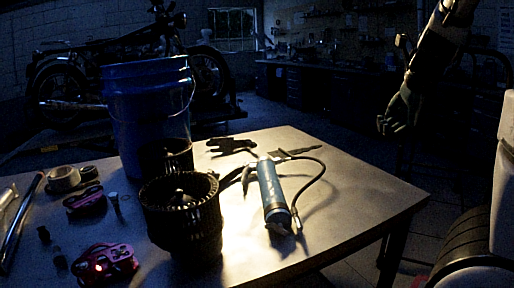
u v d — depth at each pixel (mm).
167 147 753
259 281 459
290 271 488
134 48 4198
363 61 3341
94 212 616
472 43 2711
